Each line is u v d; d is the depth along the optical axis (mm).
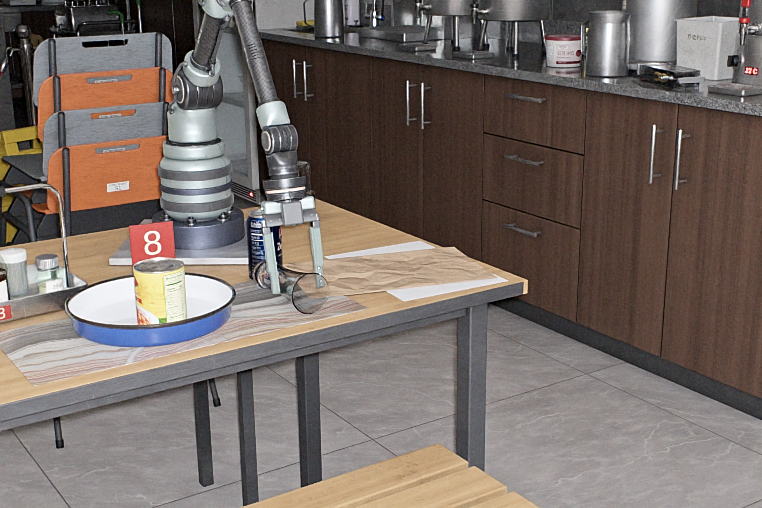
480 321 1877
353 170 4497
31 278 1844
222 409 3118
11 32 9090
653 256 3146
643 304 3213
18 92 9225
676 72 3029
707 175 2930
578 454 2828
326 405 3136
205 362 1531
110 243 2097
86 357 1527
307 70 4682
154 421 3047
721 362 3000
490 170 3721
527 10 3787
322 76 4582
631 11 3339
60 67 2707
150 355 1531
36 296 1687
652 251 3146
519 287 1841
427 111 3978
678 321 3108
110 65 2777
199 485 2689
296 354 1688
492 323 3782
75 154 2744
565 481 2690
